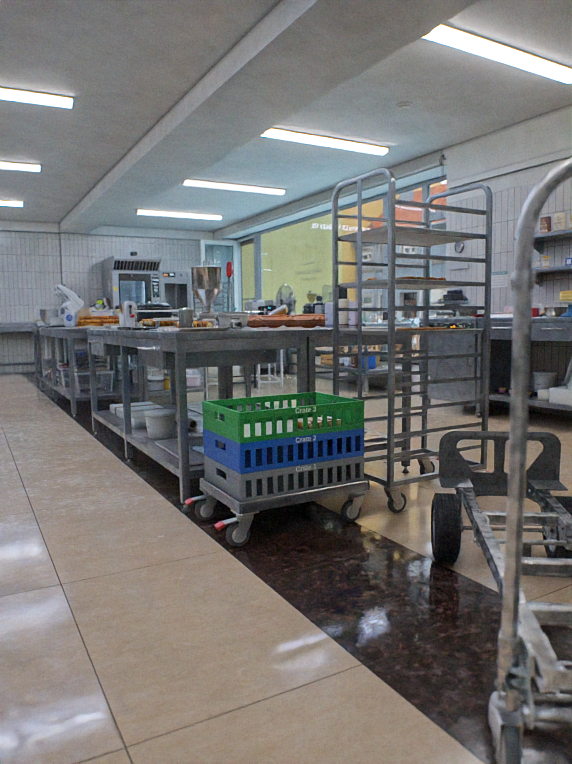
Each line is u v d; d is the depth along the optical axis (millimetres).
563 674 1017
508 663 1111
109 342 3897
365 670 1490
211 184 7732
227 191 8372
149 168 6335
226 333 2770
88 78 4342
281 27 3330
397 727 1272
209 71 4269
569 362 4725
